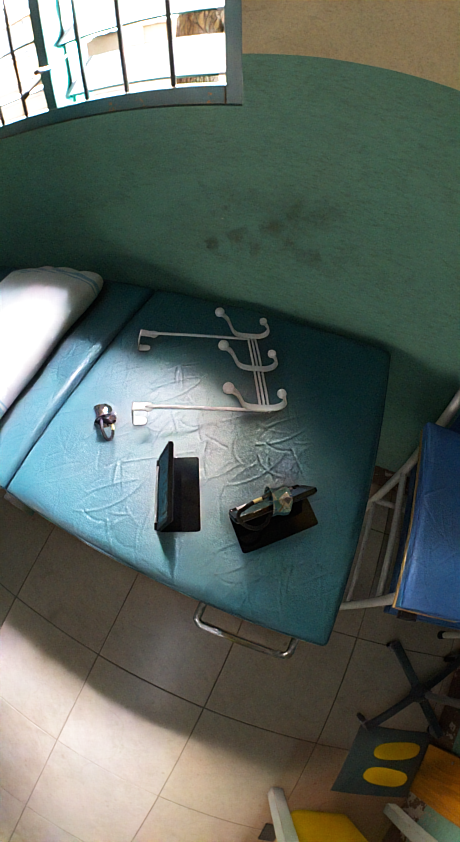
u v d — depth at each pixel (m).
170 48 0.376
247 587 0.452
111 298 0.827
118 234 0.779
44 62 0.413
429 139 0.359
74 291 0.729
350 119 0.391
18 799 0.530
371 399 0.631
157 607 1.027
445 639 0.895
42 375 0.686
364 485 0.537
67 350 0.726
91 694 0.840
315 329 0.746
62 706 0.802
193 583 0.458
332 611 0.428
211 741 0.764
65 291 0.714
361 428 0.596
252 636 0.970
